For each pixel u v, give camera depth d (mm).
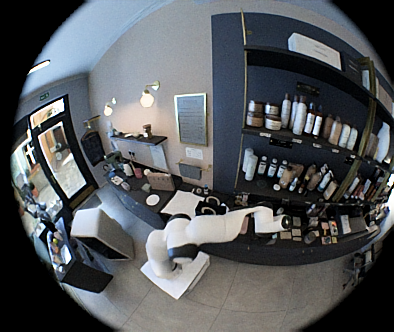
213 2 297
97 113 1482
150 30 532
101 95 1193
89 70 998
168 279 481
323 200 478
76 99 1115
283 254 621
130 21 425
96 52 661
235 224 364
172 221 394
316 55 224
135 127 1180
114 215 1575
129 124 1201
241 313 366
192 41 551
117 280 556
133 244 1189
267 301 446
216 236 321
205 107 774
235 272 943
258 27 354
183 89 776
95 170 1972
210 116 815
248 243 650
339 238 372
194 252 287
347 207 513
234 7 300
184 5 341
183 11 387
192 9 367
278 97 564
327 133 429
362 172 388
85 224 579
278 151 727
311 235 514
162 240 333
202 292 703
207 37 510
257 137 743
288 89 512
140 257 1031
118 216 1580
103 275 430
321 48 183
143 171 1432
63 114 933
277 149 724
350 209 450
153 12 392
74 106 1125
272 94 571
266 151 764
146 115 1029
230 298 604
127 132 1292
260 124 514
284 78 488
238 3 264
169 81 775
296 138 405
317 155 604
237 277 873
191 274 549
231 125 772
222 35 464
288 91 518
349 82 161
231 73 596
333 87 342
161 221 1031
